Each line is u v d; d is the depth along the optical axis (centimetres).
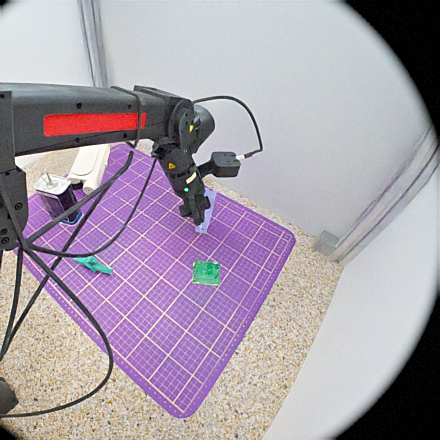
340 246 47.2
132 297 44.1
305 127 42.5
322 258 51.1
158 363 37.0
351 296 36.3
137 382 35.0
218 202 60.9
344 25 28.9
